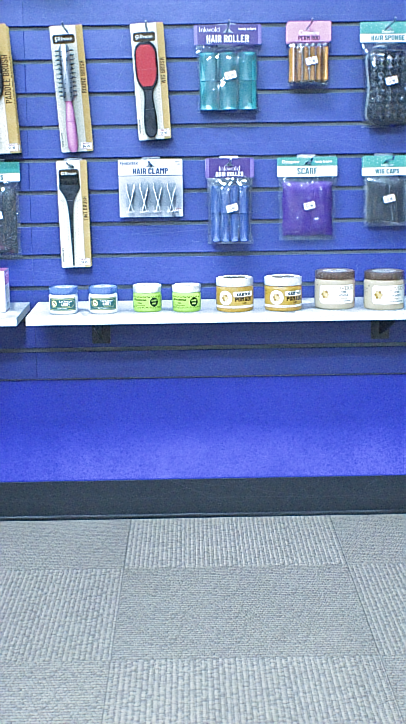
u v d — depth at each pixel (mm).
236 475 3226
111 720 2147
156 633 2509
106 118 3041
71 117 2977
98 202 3077
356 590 2722
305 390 3188
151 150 3056
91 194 3074
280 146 3059
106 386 3179
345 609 2617
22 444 3204
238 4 2997
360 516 3227
